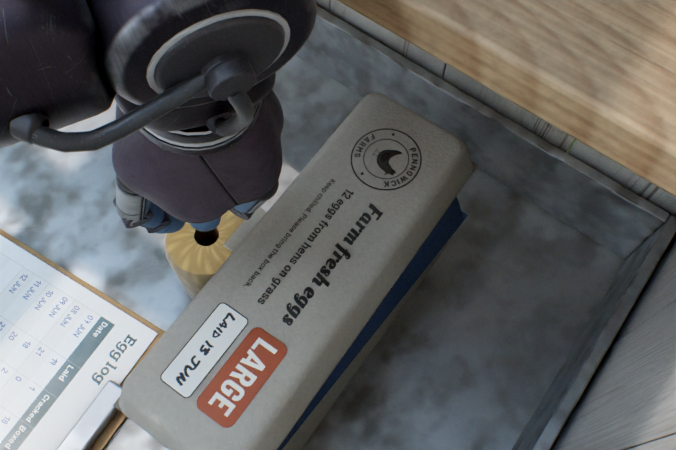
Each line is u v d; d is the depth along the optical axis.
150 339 0.631
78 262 0.669
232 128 0.247
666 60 0.238
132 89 0.200
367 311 0.455
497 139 0.668
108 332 0.633
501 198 0.715
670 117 0.228
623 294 0.575
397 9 0.255
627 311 0.567
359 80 0.744
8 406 0.600
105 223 0.689
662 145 0.224
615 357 0.533
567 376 0.572
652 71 0.236
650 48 0.241
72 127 0.739
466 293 0.666
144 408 0.400
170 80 0.199
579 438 0.476
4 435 0.590
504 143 0.666
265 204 0.704
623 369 0.485
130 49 0.180
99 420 0.587
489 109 0.655
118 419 0.600
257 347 0.417
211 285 0.435
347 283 0.437
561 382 0.581
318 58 0.763
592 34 0.243
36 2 0.171
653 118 0.227
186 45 0.185
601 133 0.236
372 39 0.690
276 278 0.437
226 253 0.580
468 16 0.245
